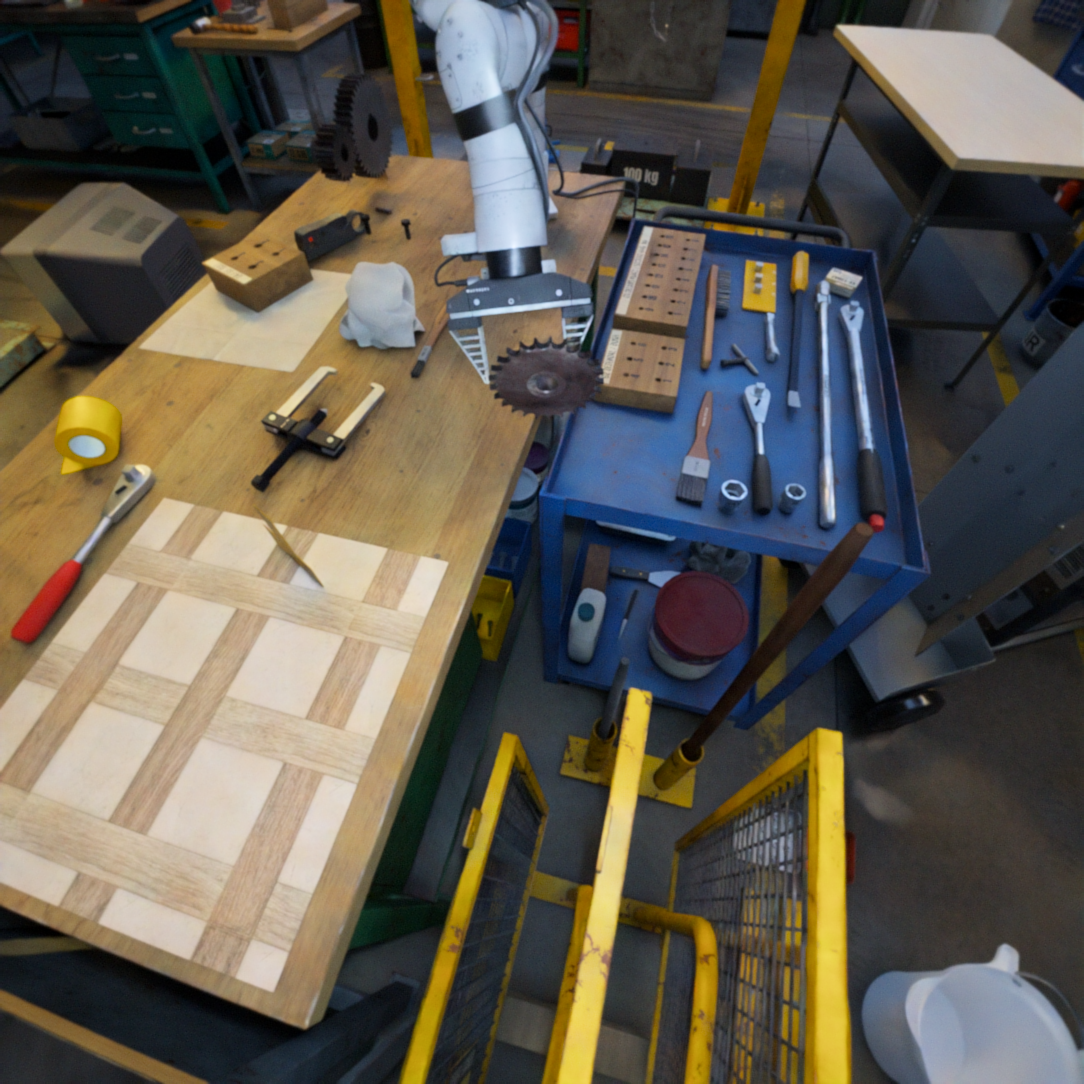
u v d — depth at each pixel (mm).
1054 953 1099
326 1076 860
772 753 1338
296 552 650
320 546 654
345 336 867
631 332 903
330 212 1118
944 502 1206
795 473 777
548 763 1328
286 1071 548
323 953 436
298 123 2847
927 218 1558
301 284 960
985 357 2185
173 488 708
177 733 532
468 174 1211
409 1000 1068
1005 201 1611
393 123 3543
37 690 555
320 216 1109
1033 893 1161
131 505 687
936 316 1849
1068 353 878
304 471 723
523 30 488
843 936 347
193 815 491
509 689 1431
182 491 705
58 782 505
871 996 1049
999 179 1696
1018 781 1292
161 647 582
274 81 2780
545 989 1083
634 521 713
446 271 989
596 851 1222
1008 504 1110
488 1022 935
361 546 654
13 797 497
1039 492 1041
